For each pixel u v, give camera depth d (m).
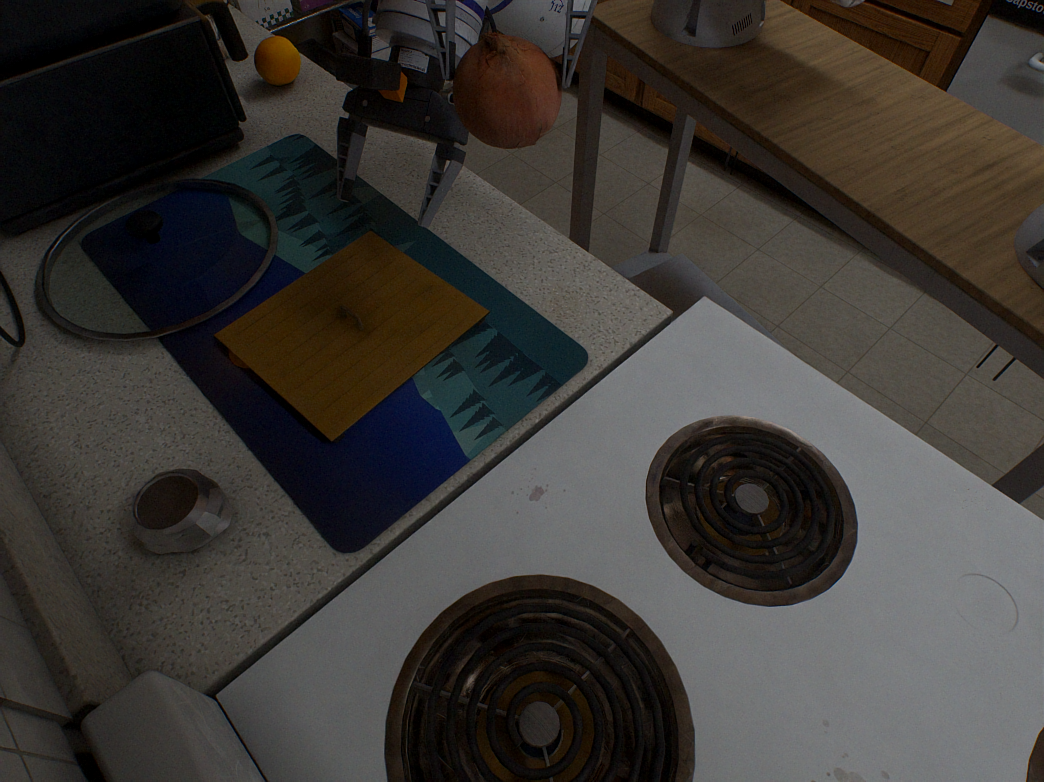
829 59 1.119
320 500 0.610
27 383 0.695
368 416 0.663
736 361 0.704
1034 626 0.542
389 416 0.663
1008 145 0.976
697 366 0.700
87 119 0.783
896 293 1.997
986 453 1.675
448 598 0.560
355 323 0.714
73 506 0.612
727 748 0.493
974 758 0.488
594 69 1.298
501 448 0.645
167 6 0.765
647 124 2.514
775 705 0.510
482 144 2.450
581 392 0.697
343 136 0.699
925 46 1.609
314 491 0.615
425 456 0.636
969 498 0.609
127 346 0.723
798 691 0.515
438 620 0.549
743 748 0.493
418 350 0.692
